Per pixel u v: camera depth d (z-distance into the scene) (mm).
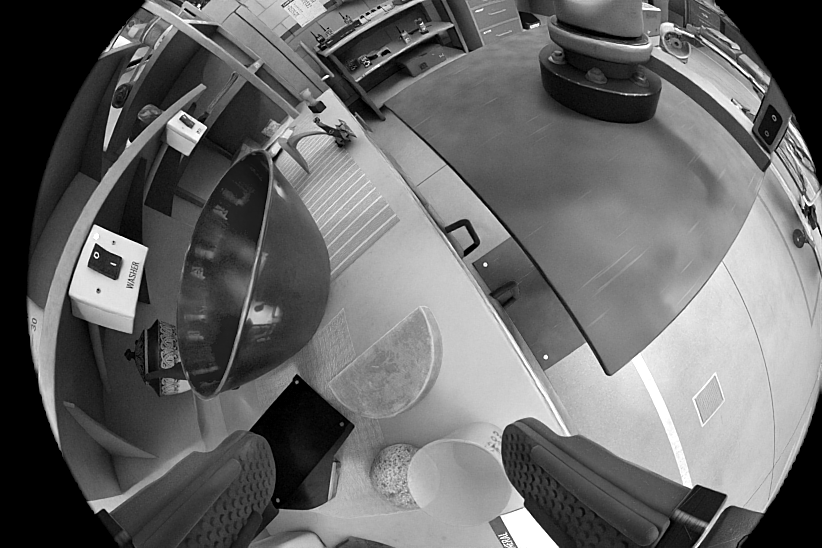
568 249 190
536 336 1019
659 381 731
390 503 175
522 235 209
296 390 252
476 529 167
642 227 163
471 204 1322
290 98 848
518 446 71
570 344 949
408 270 268
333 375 275
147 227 375
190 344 228
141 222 216
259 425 217
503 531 155
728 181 112
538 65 251
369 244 298
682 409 629
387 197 309
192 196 565
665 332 769
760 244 470
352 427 225
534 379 194
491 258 1190
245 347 151
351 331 280
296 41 1160
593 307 171
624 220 172
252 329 153
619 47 106
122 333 228
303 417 226
